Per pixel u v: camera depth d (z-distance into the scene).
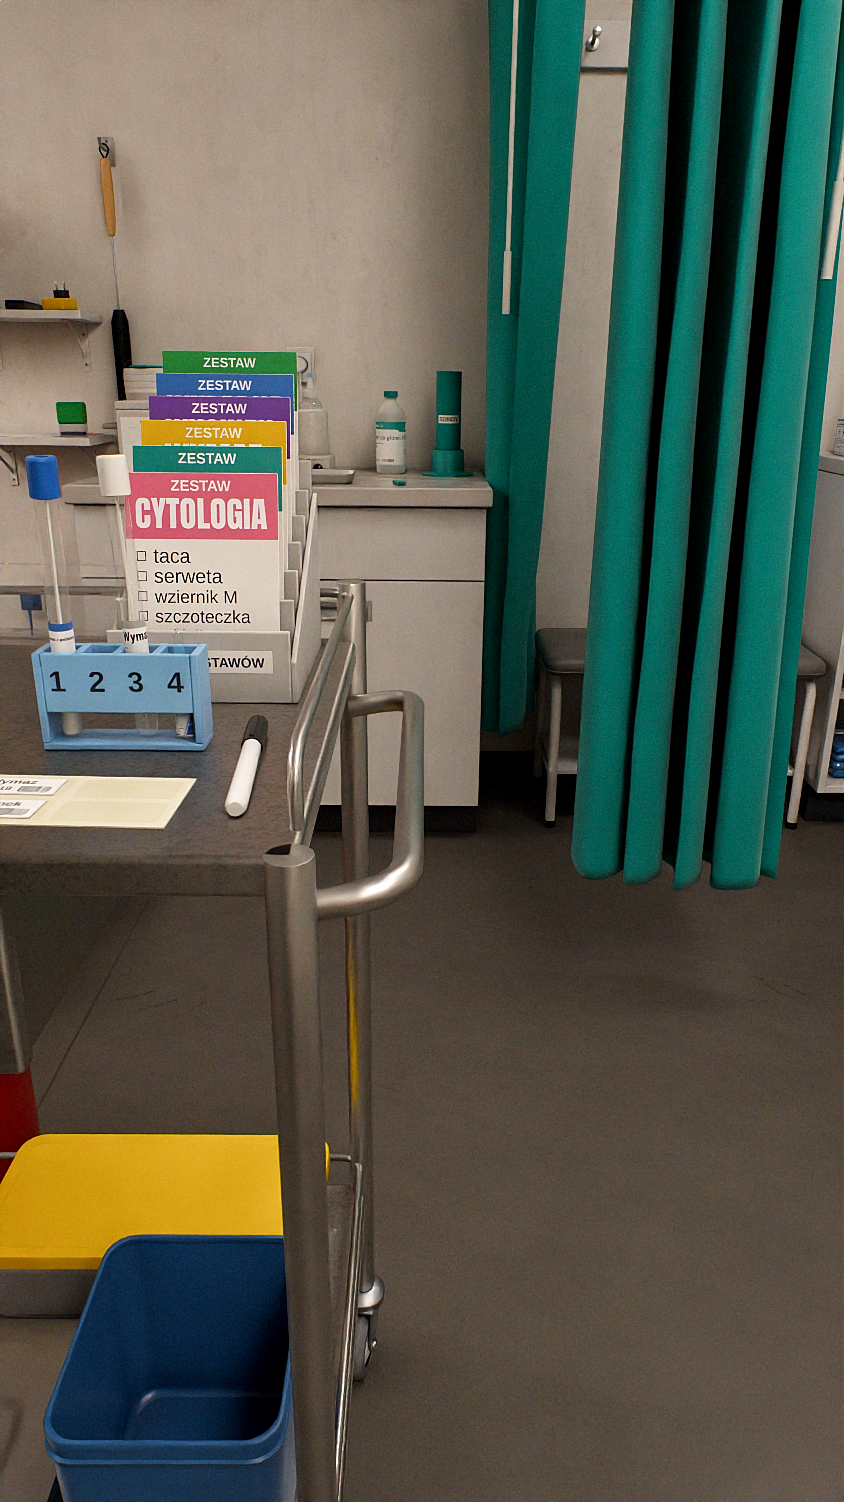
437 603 2.225
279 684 0.682
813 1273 1.265
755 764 1.608
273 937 0.473
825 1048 1.695
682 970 1.917
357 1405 1.096
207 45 2.254
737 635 1.539
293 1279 0.547
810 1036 1.726
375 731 2.331
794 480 1.479
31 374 2.496
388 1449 1.052
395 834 0.574
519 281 2.116
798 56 1.271
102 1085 1.589
